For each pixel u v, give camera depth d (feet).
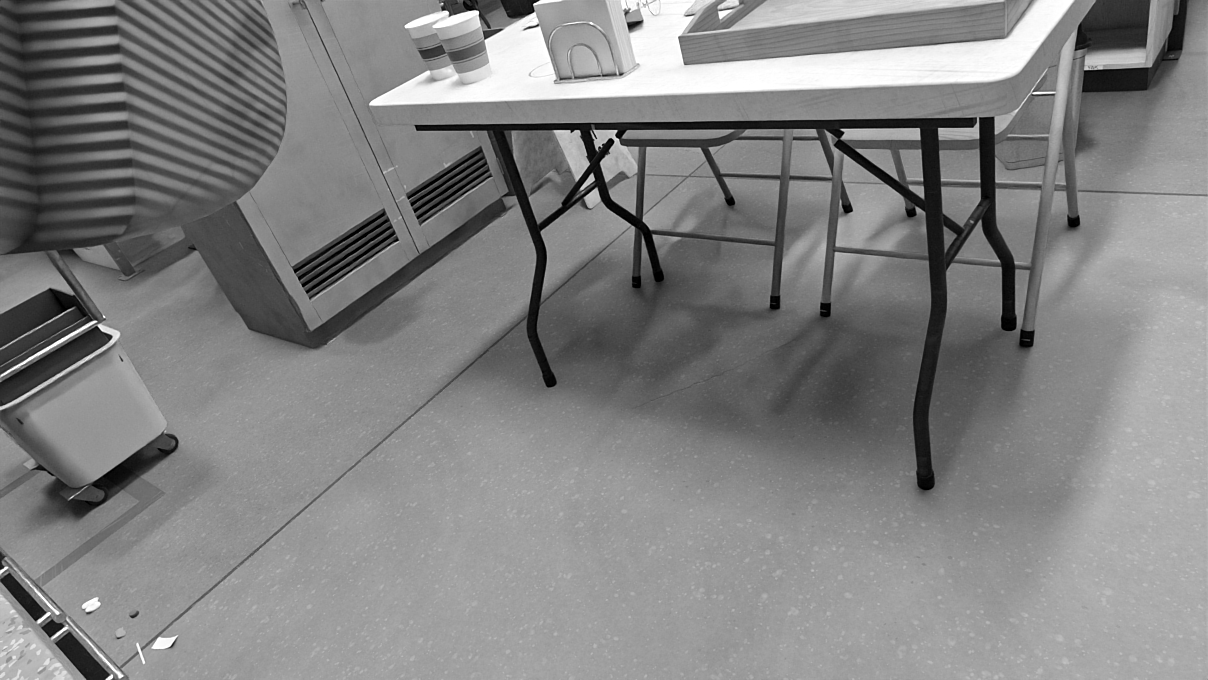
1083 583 3.851
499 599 4.742
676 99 3.793
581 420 5.935
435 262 9.019
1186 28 8.708
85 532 6.490
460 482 5.726
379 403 6.890
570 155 8.893
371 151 8.055
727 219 7.954
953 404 5.047
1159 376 4.784
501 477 5.649
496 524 5.272
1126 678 3.452
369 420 6.713
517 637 4.482
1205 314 5.103
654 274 7.275
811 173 8.291
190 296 10.207
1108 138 7.236
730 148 9.419
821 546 4.431
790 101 3.441
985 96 2.956
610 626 4.374
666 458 5.350
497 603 4.721
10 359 6.038
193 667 4.962
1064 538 4.074
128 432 6.732
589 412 5.989
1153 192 6.358
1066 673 3.533
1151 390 4.713
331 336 8.196
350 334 8.117
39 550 6.457
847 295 6.329
